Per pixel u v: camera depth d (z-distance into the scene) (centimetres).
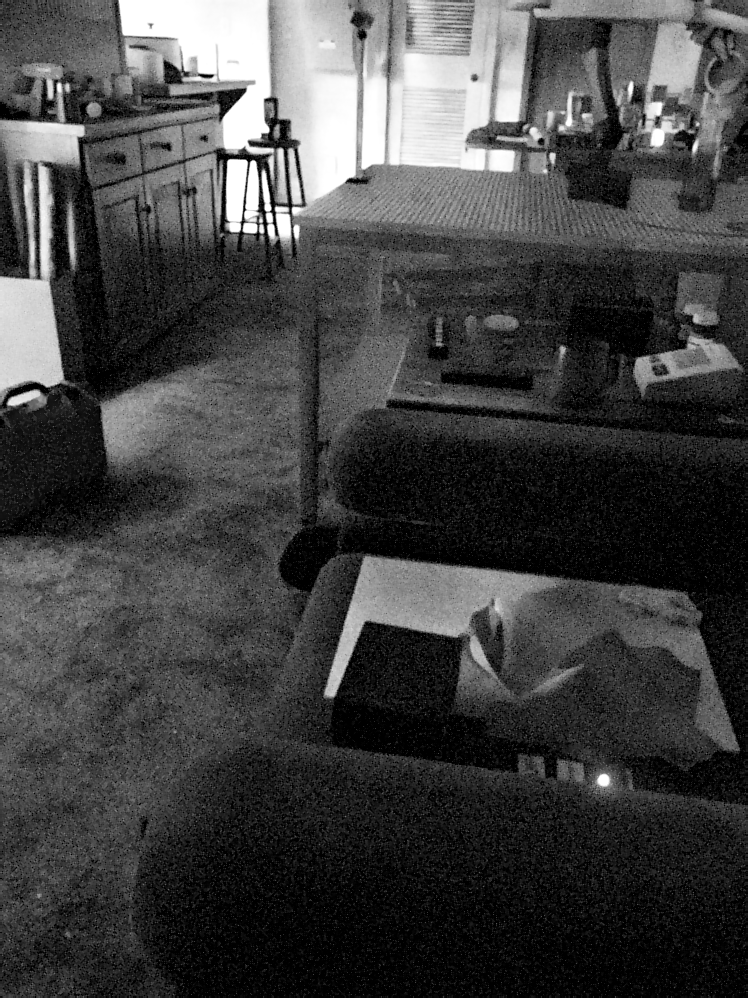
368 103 609.8
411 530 117.6
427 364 144.8
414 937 50.6
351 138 622.5
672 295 448.7
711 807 58.5
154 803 135.4
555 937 50.0
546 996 49.9
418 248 178.2
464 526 115.7
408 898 51.3
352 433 114.1
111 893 121.0
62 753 144.1
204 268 373.3
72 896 120.4
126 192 287.1
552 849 53.7
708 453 110.0
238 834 54.2
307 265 183.9
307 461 207.0
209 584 190.8
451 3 573.5
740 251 167.2
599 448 110.8
